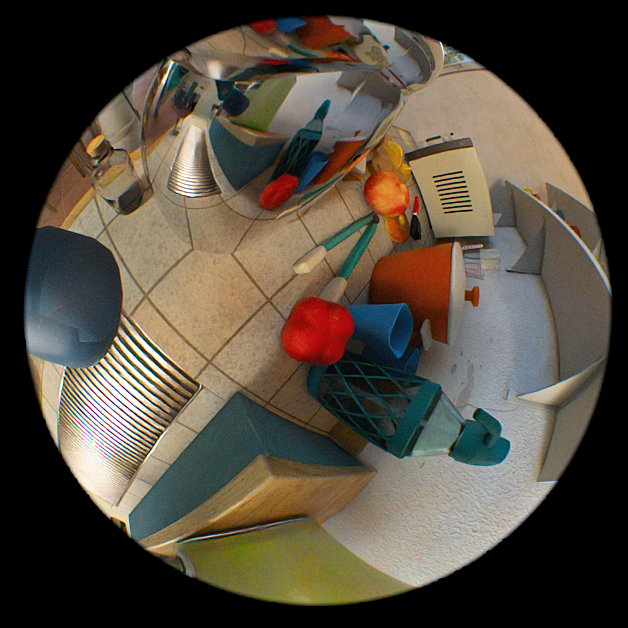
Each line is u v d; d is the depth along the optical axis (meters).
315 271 0.226
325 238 0.229
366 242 0.248
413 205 0.418
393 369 0.181
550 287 0.126
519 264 0.242
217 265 0.150
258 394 0.194
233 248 0.120
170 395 0.128
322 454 0.168
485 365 0.215
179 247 0.122
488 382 0.189
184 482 0.080
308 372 0.240
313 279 0.225
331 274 0.243
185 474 0.091
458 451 0.080
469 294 0.199
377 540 0.074
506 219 0.361
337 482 0.108
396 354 0.210
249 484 0.060
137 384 0.099
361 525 0.114
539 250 0.155
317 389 0.215
